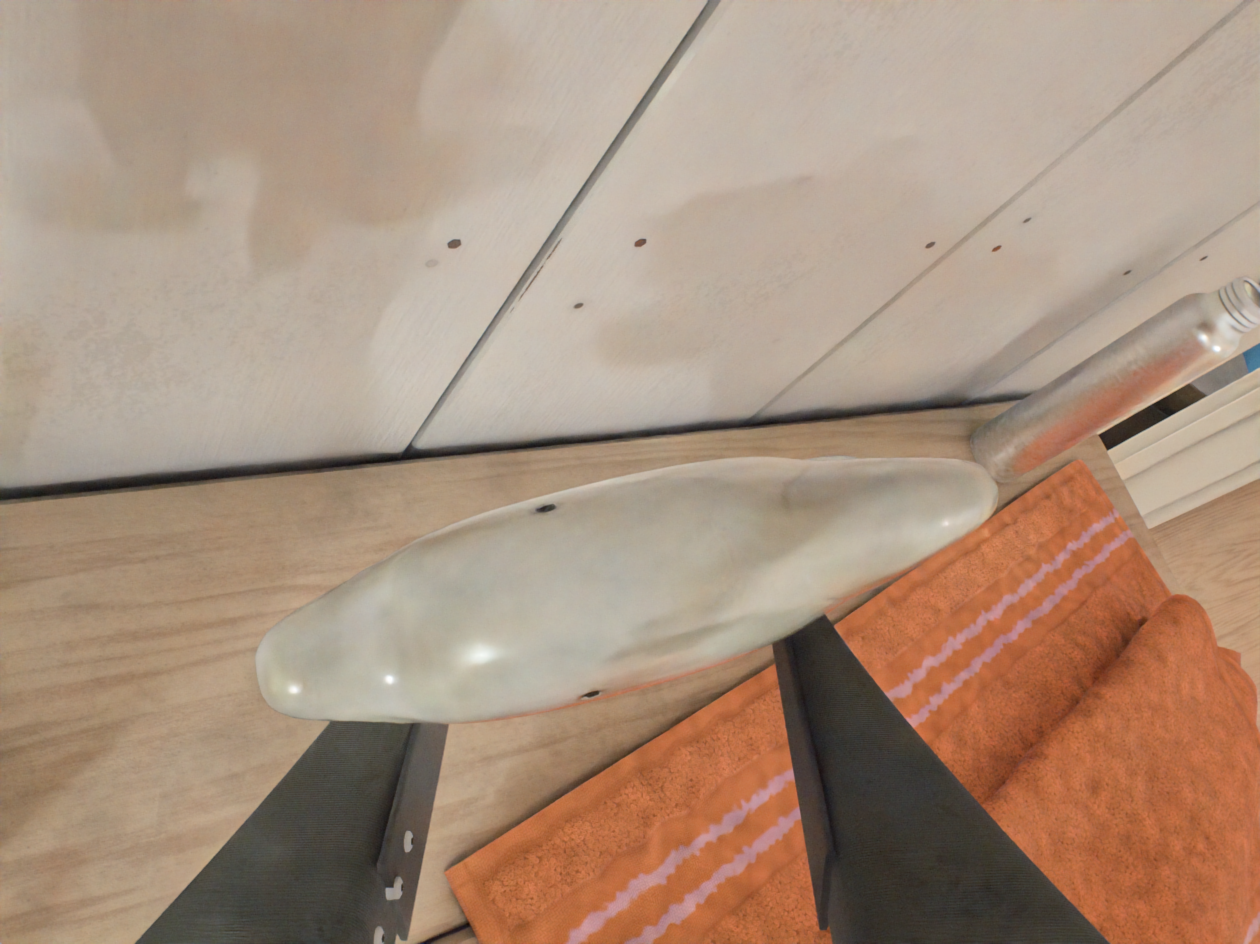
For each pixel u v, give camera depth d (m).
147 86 0.183
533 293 0.301
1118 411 0.481
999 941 0.106
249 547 0.321
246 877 0.118
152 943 0.111
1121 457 1.604
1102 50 0.283
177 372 0.273
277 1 0.176
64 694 0.275
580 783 0.340
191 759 0.284
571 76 0.219
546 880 0.315
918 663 0.442
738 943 0.336
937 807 0.122
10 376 0.248
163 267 0.231
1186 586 1.671
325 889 0.117
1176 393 1.727
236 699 0.297
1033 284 0.442
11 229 0.203
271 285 0.252
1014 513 0.530
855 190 0.309
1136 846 0.426
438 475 0.368
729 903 0.343
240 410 0.304
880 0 0.231
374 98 0.205
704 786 0.359
